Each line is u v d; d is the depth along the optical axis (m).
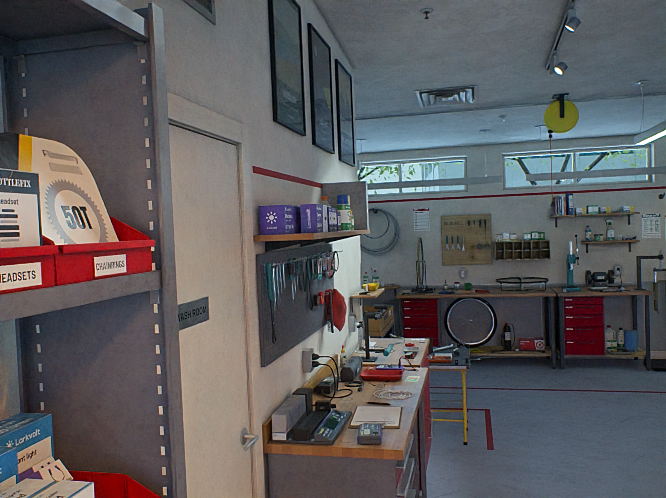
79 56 1.109
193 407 1.921
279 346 2.720
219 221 2.166
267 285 2.539
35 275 0.767
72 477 1.082
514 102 5.864
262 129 2.643
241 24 2.435
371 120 6.428
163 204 1.067
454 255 7.912
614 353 7.023
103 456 1.134
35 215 0.782
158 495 1.060
